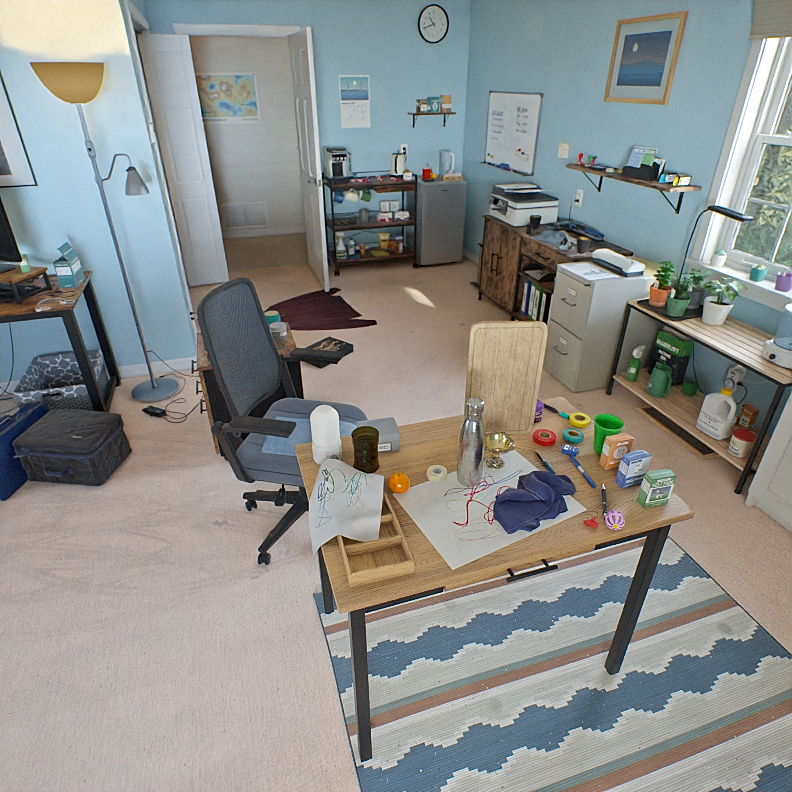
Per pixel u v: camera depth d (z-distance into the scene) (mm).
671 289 2914
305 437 2169
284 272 5500
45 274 2805
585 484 1485
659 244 3297
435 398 3337
